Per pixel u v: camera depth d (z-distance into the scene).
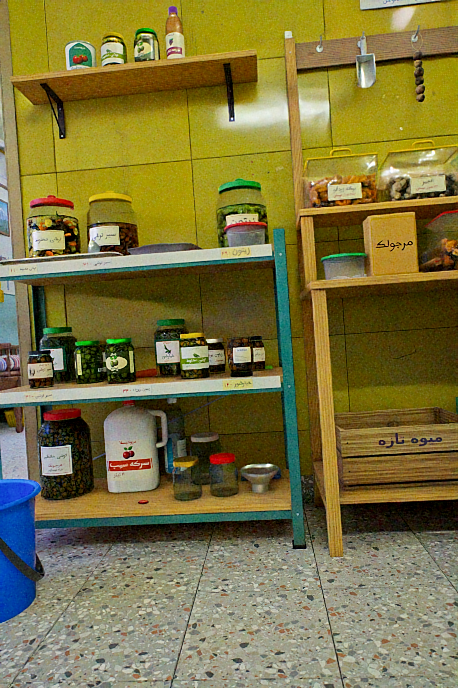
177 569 1.309
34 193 1.805
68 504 1.504
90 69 1.611
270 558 1.336
